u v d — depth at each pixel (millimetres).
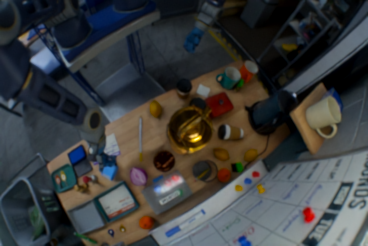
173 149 616
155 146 641
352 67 754
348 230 82
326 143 349
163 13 1802
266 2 1573
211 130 466
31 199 598
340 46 320
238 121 713
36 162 1265
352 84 504
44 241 379
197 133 460
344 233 85
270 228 216
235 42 2007
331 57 386
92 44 456
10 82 111
